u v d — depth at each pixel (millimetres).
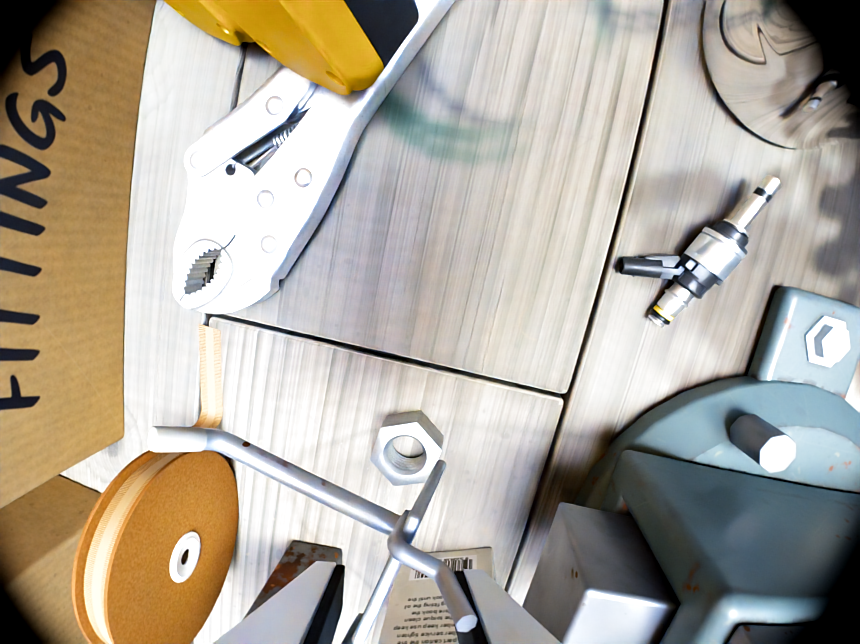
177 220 207
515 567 223
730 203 174
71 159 168
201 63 191
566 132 178
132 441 236
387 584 73
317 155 176
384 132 187
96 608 140
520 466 209
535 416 203
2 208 140
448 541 221
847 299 174
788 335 168
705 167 173
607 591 112
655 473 148
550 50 172
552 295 191
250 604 248
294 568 211
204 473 198
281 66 172
